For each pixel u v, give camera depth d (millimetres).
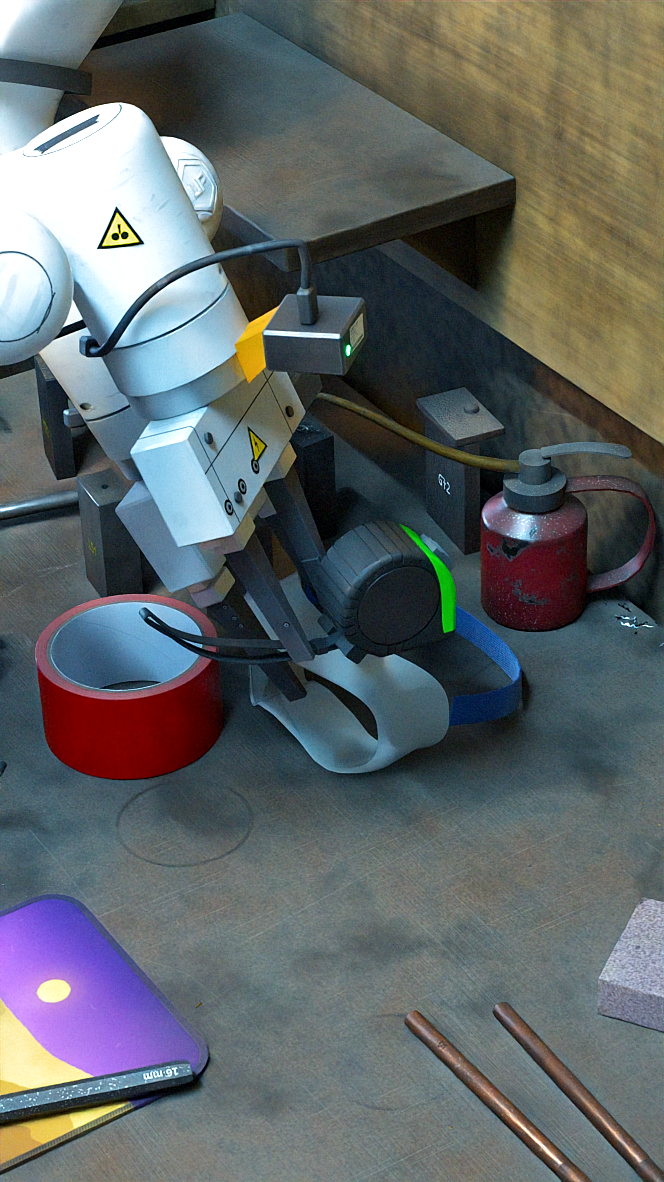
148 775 1515
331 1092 1300
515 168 1581
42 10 1474
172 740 1508
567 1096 1288
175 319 1269
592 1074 1304
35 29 1483
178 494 1287
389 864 1445
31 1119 1287
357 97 1692
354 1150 1266
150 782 1514
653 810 1476
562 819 1473
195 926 1407
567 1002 1348
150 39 1787
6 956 1388
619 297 1528
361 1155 1263
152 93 1709
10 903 1428
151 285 1253
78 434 1851
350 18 1696
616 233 1509
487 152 1603
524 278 1613
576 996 1351
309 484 1692
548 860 1443
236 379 1294
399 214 1548
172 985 1369
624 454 1587
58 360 1416
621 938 1350
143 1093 1292
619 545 1684
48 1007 1354
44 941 1397
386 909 1413
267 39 1780
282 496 1379
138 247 1251
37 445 1840
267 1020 1344
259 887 1432
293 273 1966
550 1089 1296
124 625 1573
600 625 1631
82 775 1521
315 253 1528
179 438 1269
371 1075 1309
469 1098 1293
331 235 1528
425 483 1780
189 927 1407
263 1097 1298
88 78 1548
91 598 1676
